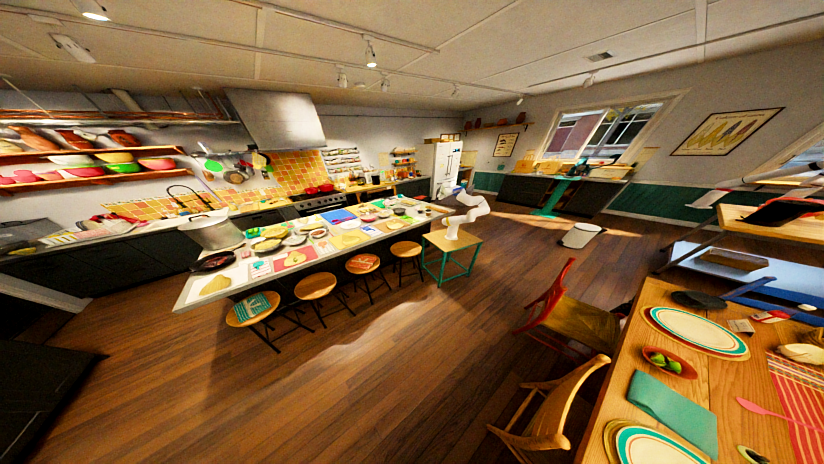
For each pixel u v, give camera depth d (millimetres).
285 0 827
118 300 2087
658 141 2576
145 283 2339
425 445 935
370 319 1638
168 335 1625
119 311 1930
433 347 1379
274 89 1968
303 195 3171
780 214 1307
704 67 2099
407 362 1296
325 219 1958
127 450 989
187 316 1808
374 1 869
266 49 1196
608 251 2319
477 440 939
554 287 1108
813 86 1767
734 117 2111
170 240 2191
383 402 1103
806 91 1797
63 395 1173
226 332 1614
